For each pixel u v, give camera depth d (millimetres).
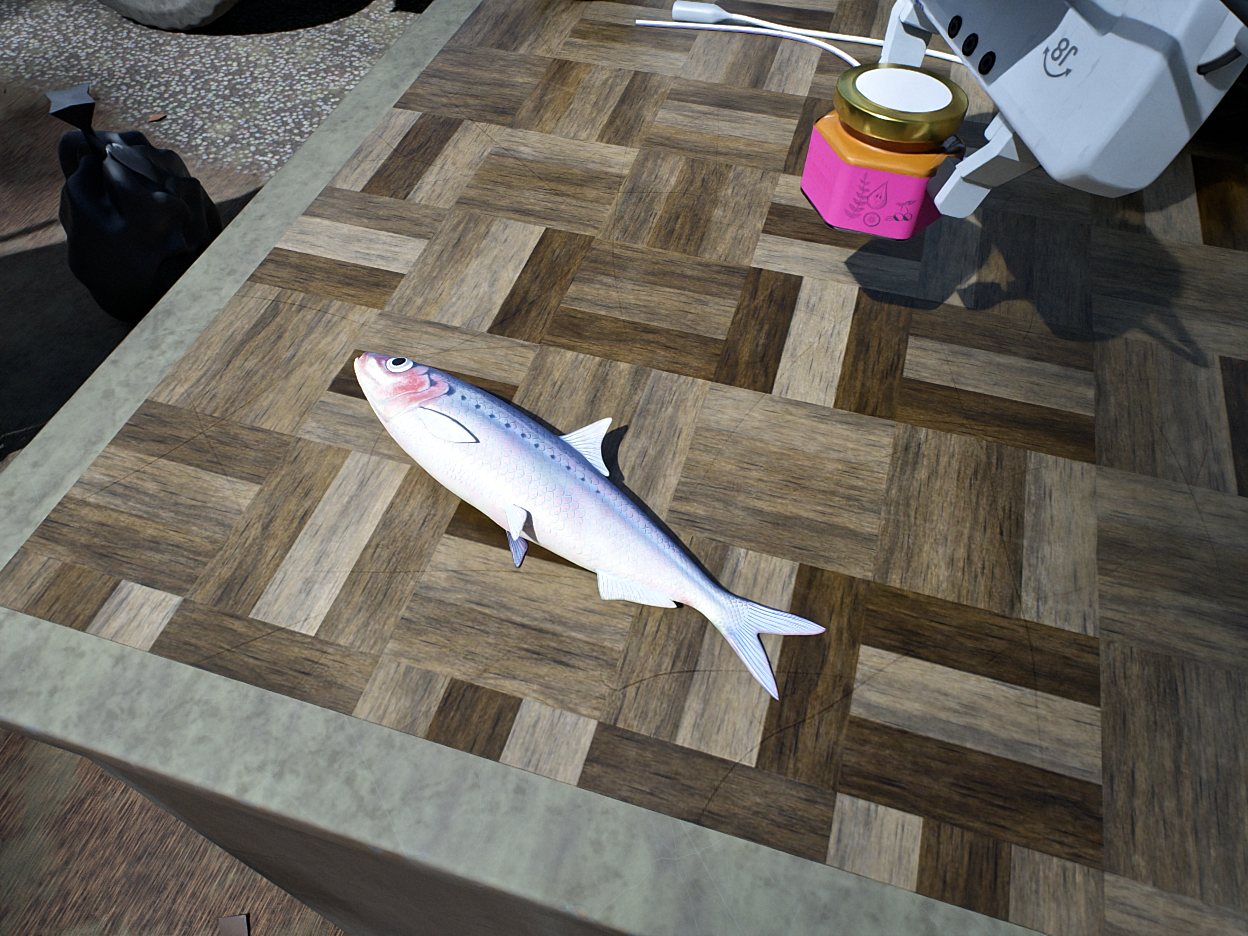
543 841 317
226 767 334
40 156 2373
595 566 368
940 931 298
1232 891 303
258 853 610
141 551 390
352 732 341
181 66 2651
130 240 1770
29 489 414
